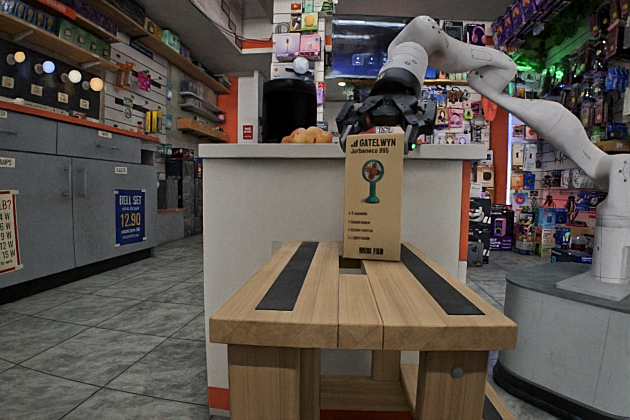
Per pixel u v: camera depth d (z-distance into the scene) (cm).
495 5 309.4
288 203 68.5
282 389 23.5
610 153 224.7
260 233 69.6
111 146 188.3
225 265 71.0
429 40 57.7
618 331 61.0
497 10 318.5
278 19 319.8
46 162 147.9
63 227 159.7
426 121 43.2
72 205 165.8
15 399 68.0
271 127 85.3
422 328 21.5
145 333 115.7
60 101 207.1
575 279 81.3
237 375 23.6
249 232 69.9
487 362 22.7
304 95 85.0
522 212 303.0
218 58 389.5
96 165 182.0
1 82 160.7
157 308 141.4
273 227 69.2
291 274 34.0
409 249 50.2
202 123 387.5
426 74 293.5
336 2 303.6
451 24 336.1
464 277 66.4
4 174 125.5
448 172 64.5
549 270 96.0
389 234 40.8
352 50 290.3
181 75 365.9
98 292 158.0
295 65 293.8
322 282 31.4
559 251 195.4
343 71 294.0
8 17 141.4
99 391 78.5
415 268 37.5
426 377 23.0
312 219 68.2
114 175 197.5
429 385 23.0
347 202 41.6
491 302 156.9
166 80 334.3
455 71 69.1
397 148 39.9
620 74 204.9
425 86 411.2
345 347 21.8
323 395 56.5
